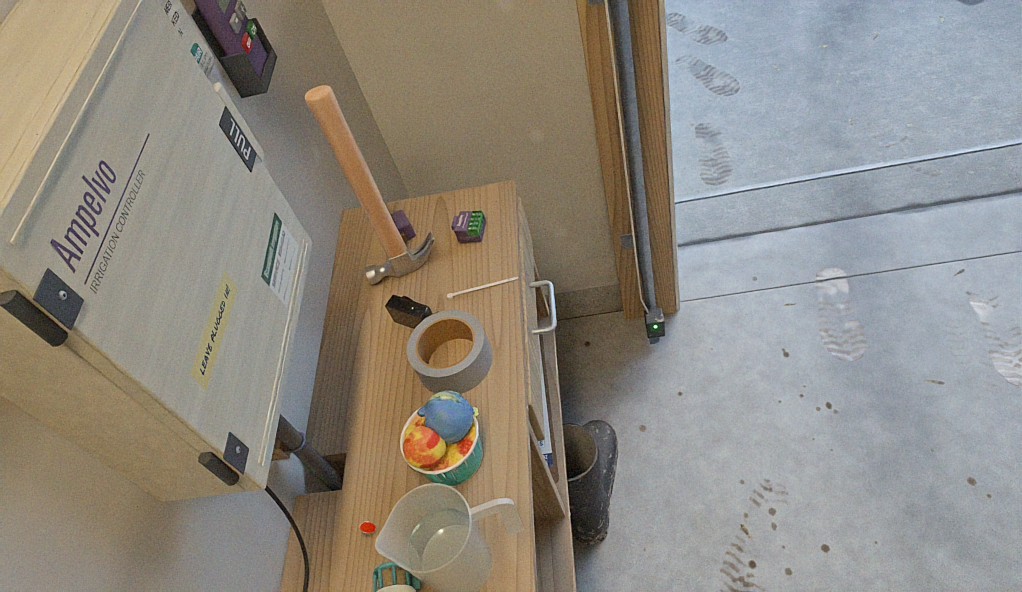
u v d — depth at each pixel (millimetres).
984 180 2020
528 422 919
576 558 1648
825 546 1548
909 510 1553
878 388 1730
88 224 478
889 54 2408
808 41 2537
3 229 411
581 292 1961
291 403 943
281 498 882
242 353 644
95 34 522
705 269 2049
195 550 704
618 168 1566
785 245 2037
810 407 1739
